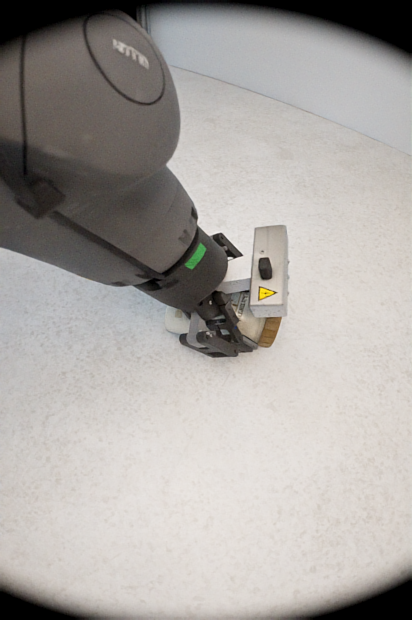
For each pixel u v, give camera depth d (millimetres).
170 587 255
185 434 335
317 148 647
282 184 571
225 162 608
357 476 311
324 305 426
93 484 306
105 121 100
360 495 300
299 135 677
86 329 402
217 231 501
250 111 741
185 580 259
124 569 263
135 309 419
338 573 260
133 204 165
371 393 360
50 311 416
